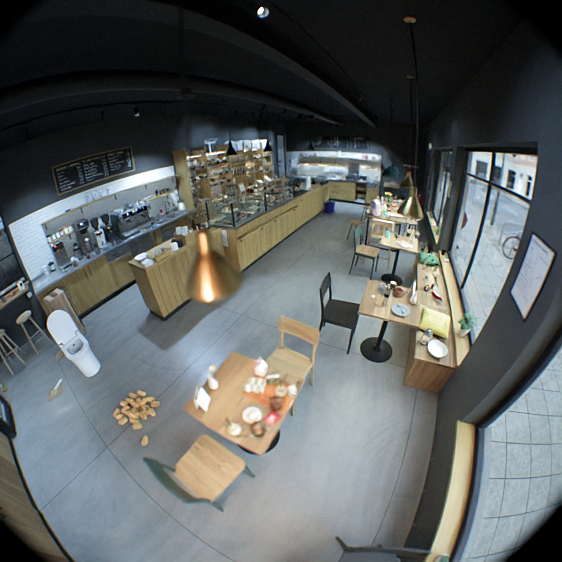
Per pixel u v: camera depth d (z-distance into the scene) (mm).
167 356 2567
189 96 2008
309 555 791
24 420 1360
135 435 1641
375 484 1228
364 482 1264
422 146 6386
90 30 586
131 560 559
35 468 930
